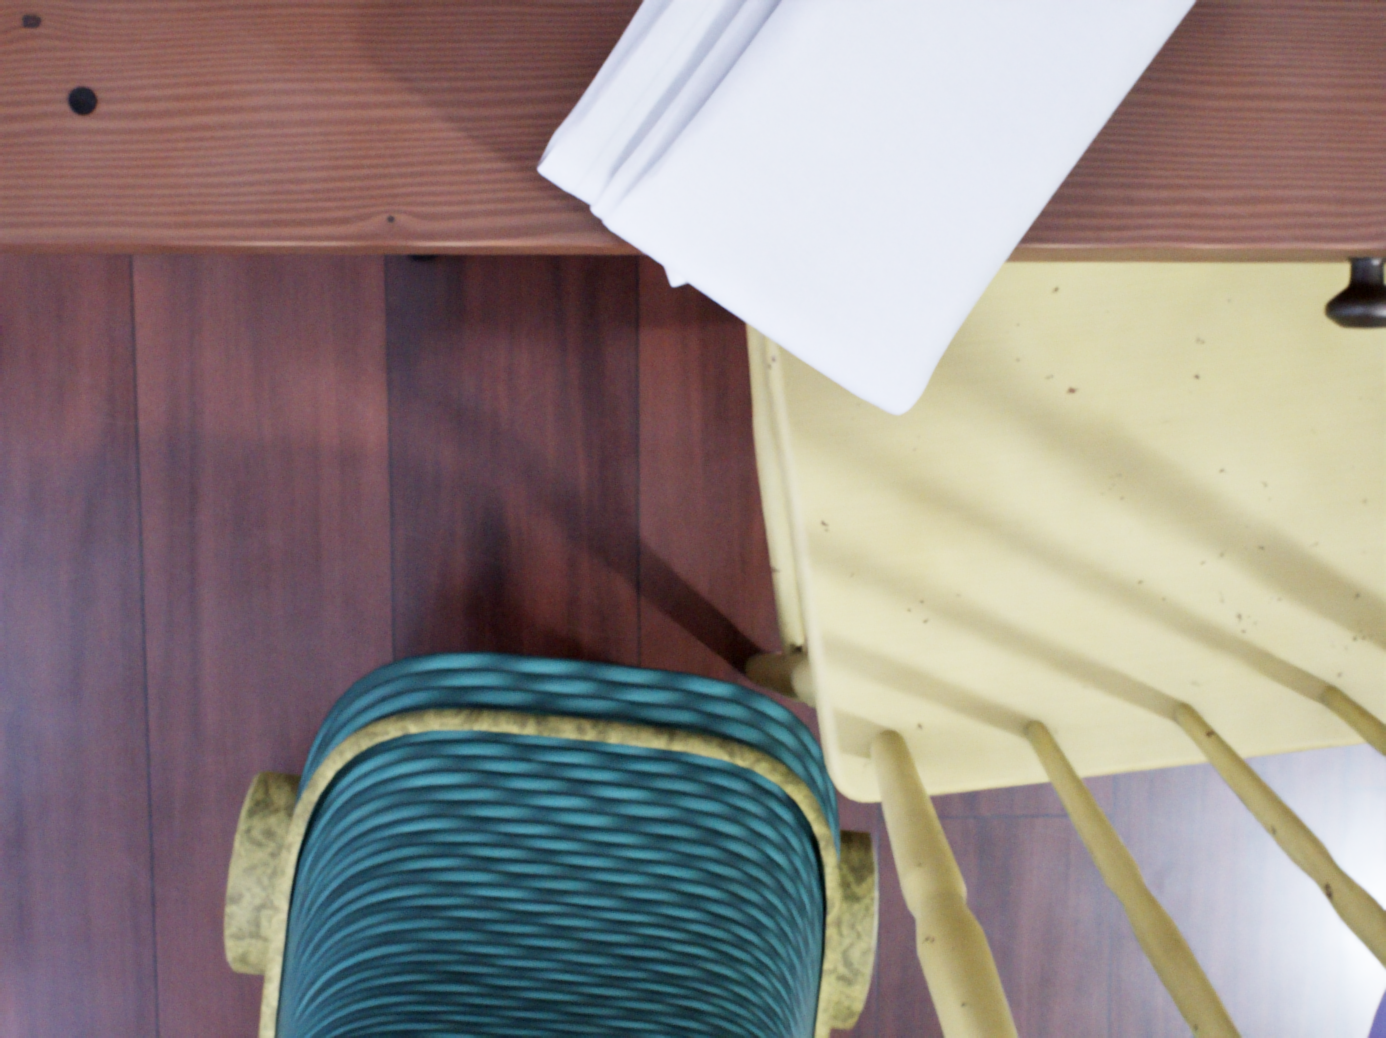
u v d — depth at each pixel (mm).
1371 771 1325
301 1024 896
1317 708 854
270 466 1253
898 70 467
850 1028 1213
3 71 506
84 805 1270
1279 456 840
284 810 1163
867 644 837
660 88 470
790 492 831
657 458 1269
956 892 681
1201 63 527
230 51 509
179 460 1249
